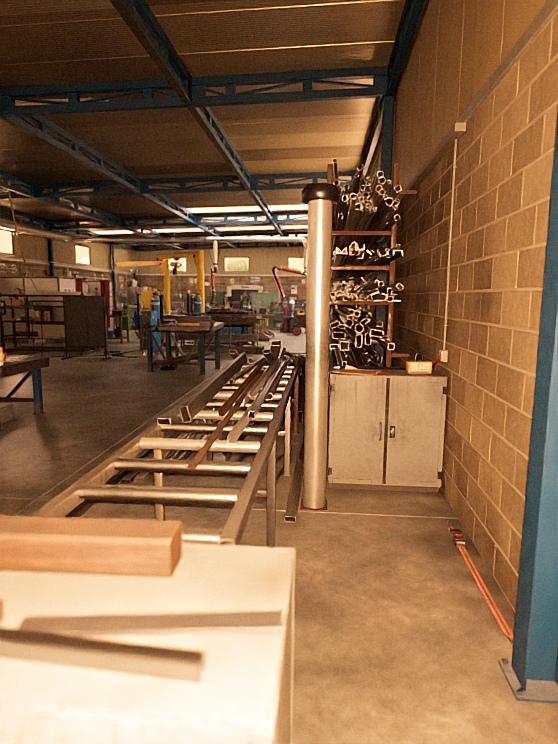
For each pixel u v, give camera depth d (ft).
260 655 3.319
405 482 13.615
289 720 4.658
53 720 2.832
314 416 12.207
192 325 34.242
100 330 41.130
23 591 4.010
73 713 2.847
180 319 34.351
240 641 3.452
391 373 13.735
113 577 4.221
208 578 4.220
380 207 14.069
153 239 74.092
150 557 4.180
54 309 45.348
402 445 13.493
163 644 3.415
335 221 18.473
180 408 10.145
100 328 41.106
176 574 4.276
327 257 11.719
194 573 4.294
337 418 13.542
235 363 15.892
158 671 3.085
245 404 11.832
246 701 2.937
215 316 48.810
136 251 103.652
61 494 6.569
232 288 99.036
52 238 69.884
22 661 3.242
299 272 81.000
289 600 4.202
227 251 102.058
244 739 2.743
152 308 47.920
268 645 3.415
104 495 6.722
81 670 3.170
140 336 45.804
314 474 12.410
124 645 3.195
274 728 2.875
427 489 13.751
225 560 4.511
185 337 48.260
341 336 17.093
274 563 4.468
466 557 10.253
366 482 13.708
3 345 45.259
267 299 88.105
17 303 45.363
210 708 2.882
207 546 4.750
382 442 13.514
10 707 2.883
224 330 53.532
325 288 11.802
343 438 13.610
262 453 8.372
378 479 13.668
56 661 3.191
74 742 2.862
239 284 102.700
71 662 3.174
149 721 2.799
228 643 3.431
